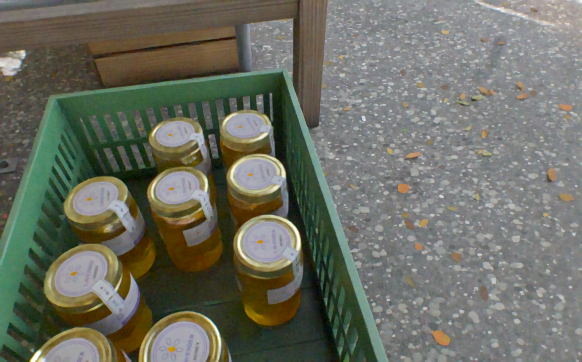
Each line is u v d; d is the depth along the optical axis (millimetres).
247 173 447
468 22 962
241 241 388
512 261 526
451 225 565
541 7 1011
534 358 444
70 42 516
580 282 505
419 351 450
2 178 635
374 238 552
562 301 488
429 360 444
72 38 513
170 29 532
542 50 874
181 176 445
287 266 370
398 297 494
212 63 800
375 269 520
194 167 498
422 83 795
